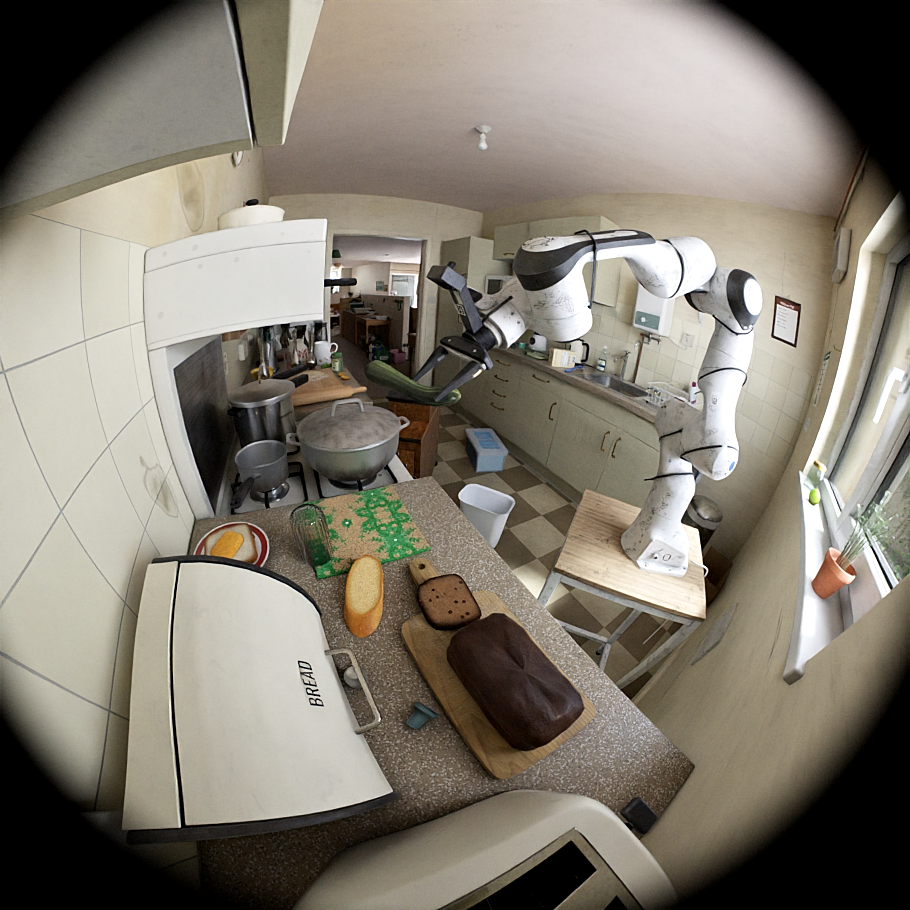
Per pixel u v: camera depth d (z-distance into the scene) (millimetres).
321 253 448
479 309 471
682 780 114
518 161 1519
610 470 1789
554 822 69
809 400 770
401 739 246
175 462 465
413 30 299
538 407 2322
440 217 2989
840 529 212
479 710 280
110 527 204
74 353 142
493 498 1766
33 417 82
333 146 1279
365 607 415
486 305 464
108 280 183
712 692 286
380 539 573
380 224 2758
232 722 129
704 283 365
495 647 303
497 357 2668
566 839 54
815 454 509
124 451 274
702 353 1469
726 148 431
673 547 569
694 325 1470
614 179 1375
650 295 1577
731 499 1386
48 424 105
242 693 163
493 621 341
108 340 217
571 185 1749
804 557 255
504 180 1957
